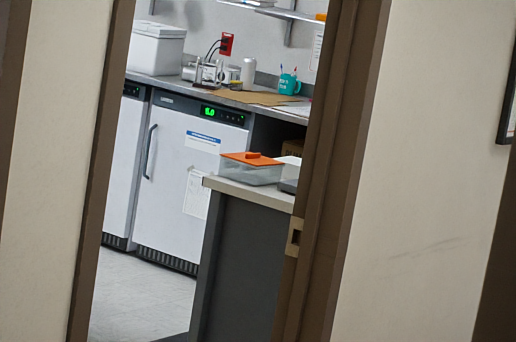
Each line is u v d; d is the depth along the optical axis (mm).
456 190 3807
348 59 3230
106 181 2491
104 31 2399
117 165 6564
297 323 3349
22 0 2192
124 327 5550
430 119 3559
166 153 6389
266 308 4269
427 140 3575
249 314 4308
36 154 2332
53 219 2412
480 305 845
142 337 5464
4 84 2207
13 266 2354
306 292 3343
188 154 6316
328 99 3251
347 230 3305
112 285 6105
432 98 3538
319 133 3291
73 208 2451
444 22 3489
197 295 4368
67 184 2420
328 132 3258
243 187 4234
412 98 3444
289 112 5955
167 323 5697
